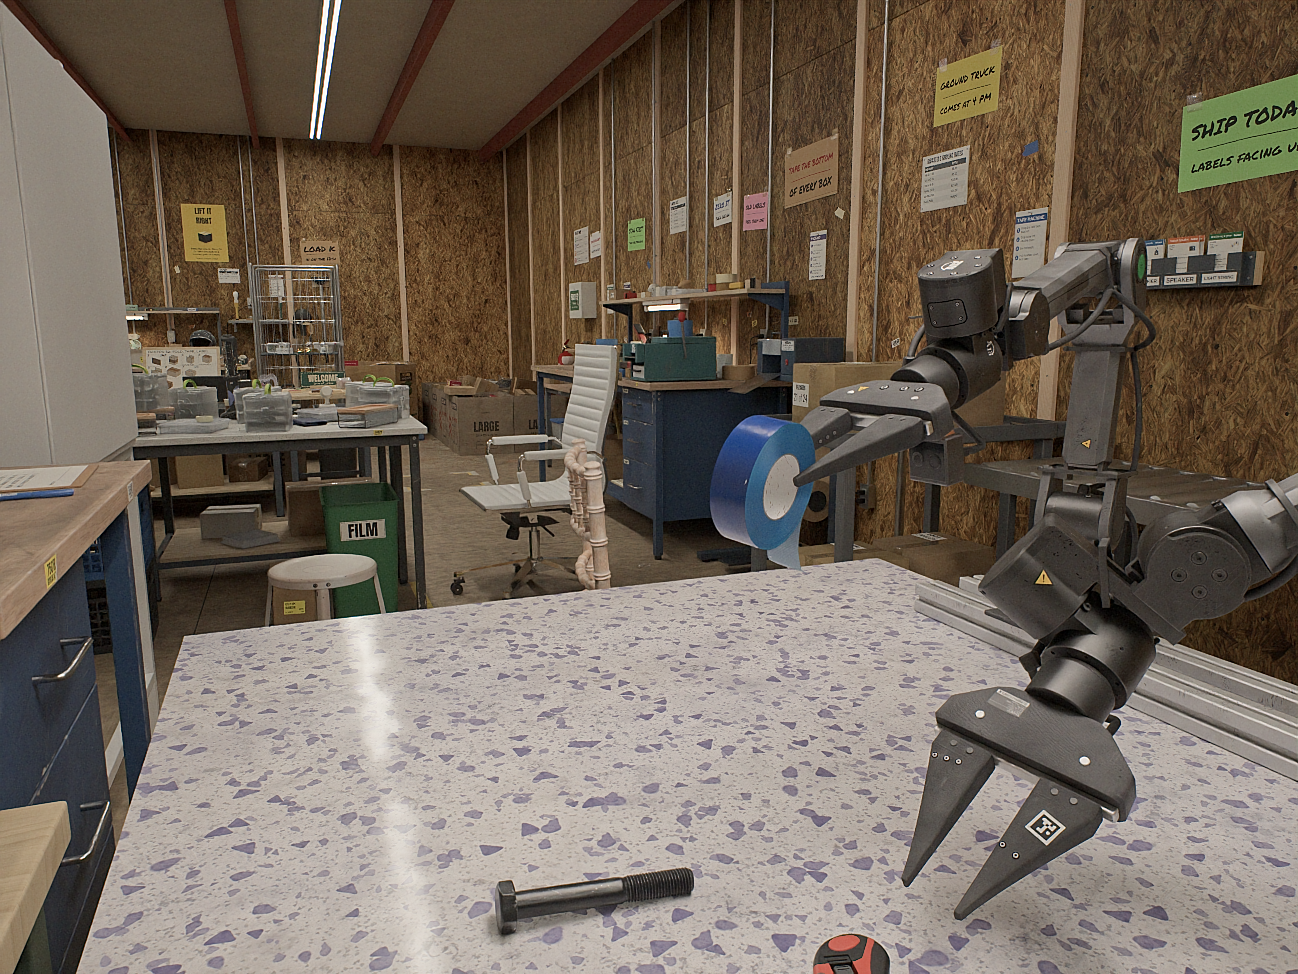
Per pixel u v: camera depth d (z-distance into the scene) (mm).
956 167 3550
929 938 595
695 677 1039
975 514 3584
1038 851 538
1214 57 2553
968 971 565
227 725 920
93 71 7286
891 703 965
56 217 1815
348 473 6530
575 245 8266
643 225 6677
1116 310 1020
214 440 3242
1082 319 1048
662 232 6356
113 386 2239
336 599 3632
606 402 3868
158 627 3655
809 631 1193
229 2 5391
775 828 726
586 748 866
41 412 1666
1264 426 2490
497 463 8005
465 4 5819
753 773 816
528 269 9941
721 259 5524
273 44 6618
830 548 3184
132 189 9449
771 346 4430
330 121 9094
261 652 1127
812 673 1049
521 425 8647
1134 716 930
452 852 695
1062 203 3060
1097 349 1040
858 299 4221
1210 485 2424
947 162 3596
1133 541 1119
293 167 9944
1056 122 3085
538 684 1021
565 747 868
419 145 10316
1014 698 613
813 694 990
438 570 4490
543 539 5133
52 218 1784
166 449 3224
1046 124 3126
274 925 612
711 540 5087
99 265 2175
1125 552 2862
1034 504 3016
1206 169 2595
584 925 610
